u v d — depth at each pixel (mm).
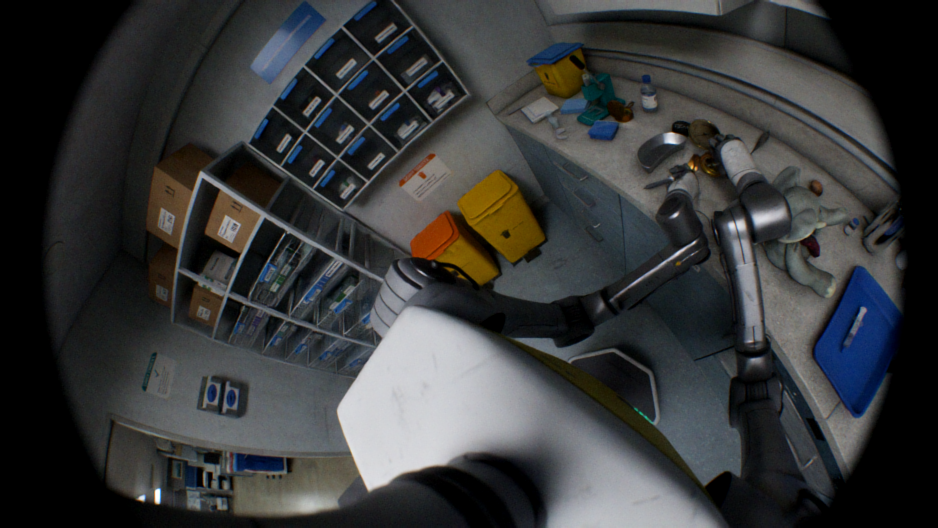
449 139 1309
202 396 882
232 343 1227
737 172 262
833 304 156
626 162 647
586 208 1125
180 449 1761
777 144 326
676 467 66
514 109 1173
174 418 616
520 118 1102
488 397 118
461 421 118
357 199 1370
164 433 497
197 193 588
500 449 100
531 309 413
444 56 959
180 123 573
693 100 564
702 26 316
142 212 646
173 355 827
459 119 1239
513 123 1113
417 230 1699
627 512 55
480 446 106
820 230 210
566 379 128
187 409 733
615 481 66
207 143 733
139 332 641
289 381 1603
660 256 405
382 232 1606
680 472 61
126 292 624
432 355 152
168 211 571
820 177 216
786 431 219
